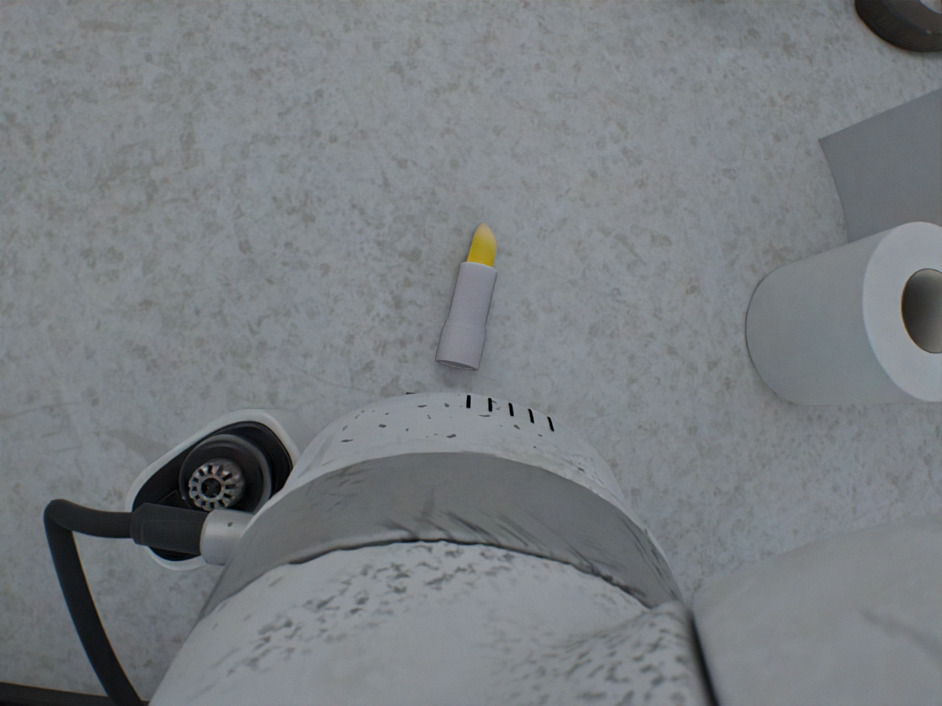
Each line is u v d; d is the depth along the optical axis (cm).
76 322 26.9
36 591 25.7
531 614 6.3
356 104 29.8
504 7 31.4
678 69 32.8
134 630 26.4
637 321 31.3
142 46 28.2
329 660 5.7
